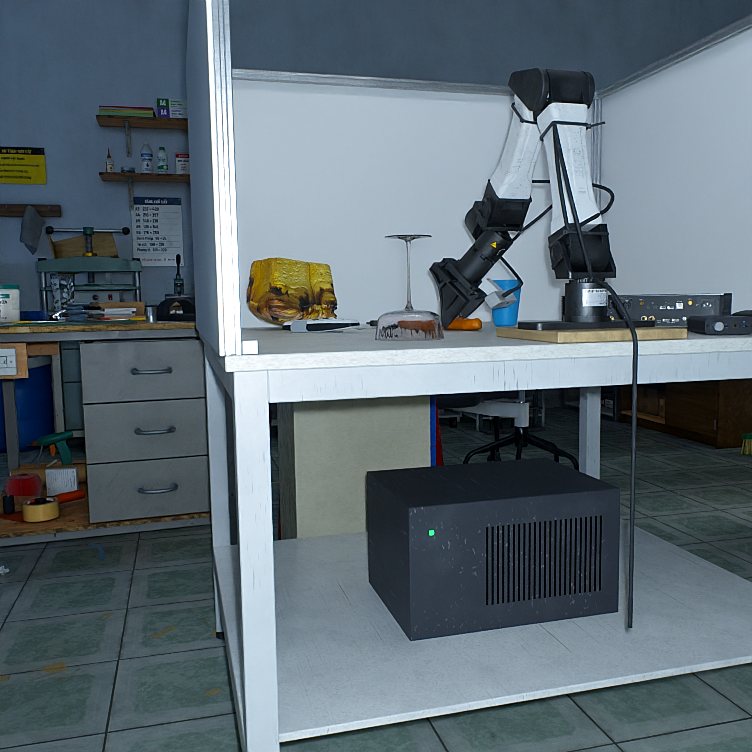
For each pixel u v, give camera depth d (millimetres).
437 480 1432
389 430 1960
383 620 1358
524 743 1370
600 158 1984
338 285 1852
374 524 1474
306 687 1128
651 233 1792
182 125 4509
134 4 4482
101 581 2200
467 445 4126
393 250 1880
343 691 1115
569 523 1331
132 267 2956
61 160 4462
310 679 1151
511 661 1198
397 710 1061
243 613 936
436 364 971
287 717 1048
